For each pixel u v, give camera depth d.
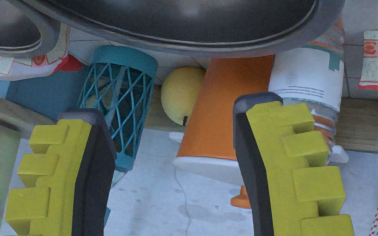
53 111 0.629
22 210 0.091
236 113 0.113
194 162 0.425
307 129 0.107
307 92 0.327
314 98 0.325
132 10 0.312
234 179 0.445
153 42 0.314
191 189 0.665
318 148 0.097
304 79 0.330
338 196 0.087
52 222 0.089
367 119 0.564
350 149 0.567
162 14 0.315
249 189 0.108
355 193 0.561
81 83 0.682
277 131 0.103
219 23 0.304
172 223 0.660
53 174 0.099
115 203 0.712
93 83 0.558
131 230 0.684
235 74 0.441
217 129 0.423
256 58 0.438
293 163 0.096
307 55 0.335
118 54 0.561
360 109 0.572
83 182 0.099
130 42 0.316
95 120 0.113
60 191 0.095
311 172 0.092
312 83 0.328
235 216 0.623
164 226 0.664
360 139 0.560
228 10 0.300
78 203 0.094
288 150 0.098
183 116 0.587
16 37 0.401
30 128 0.619
